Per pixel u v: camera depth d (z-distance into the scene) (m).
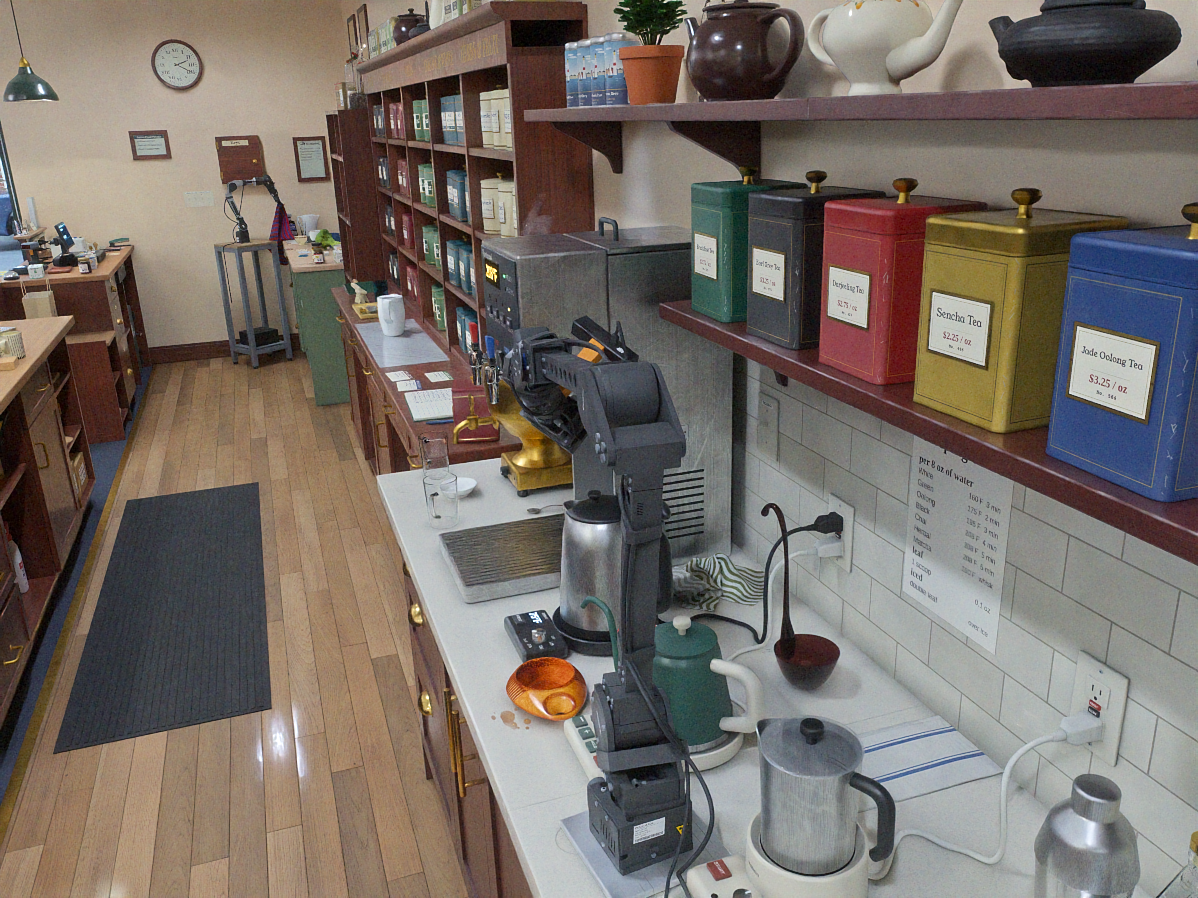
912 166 1.329
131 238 7.372
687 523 1.906
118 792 2.756
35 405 3.835
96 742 2.977
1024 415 0.975
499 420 2.266
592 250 1.681
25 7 6.736
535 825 1.238
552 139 2.488
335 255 6.206
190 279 7.591
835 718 1.433
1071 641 1.158
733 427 1.946
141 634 3.595
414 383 3.342
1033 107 0.835
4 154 6.962
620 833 1.121
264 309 7.690
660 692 1.178
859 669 1.555
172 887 2.406
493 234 2.940
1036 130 1.114
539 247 1.731
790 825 1.034
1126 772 1.106
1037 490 0.893
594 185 2.556
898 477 1.442
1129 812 1.110
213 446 5.680
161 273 7.511
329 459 5.399
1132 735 1.090
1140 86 0.734
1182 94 0.702
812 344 1.336
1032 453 0.917
